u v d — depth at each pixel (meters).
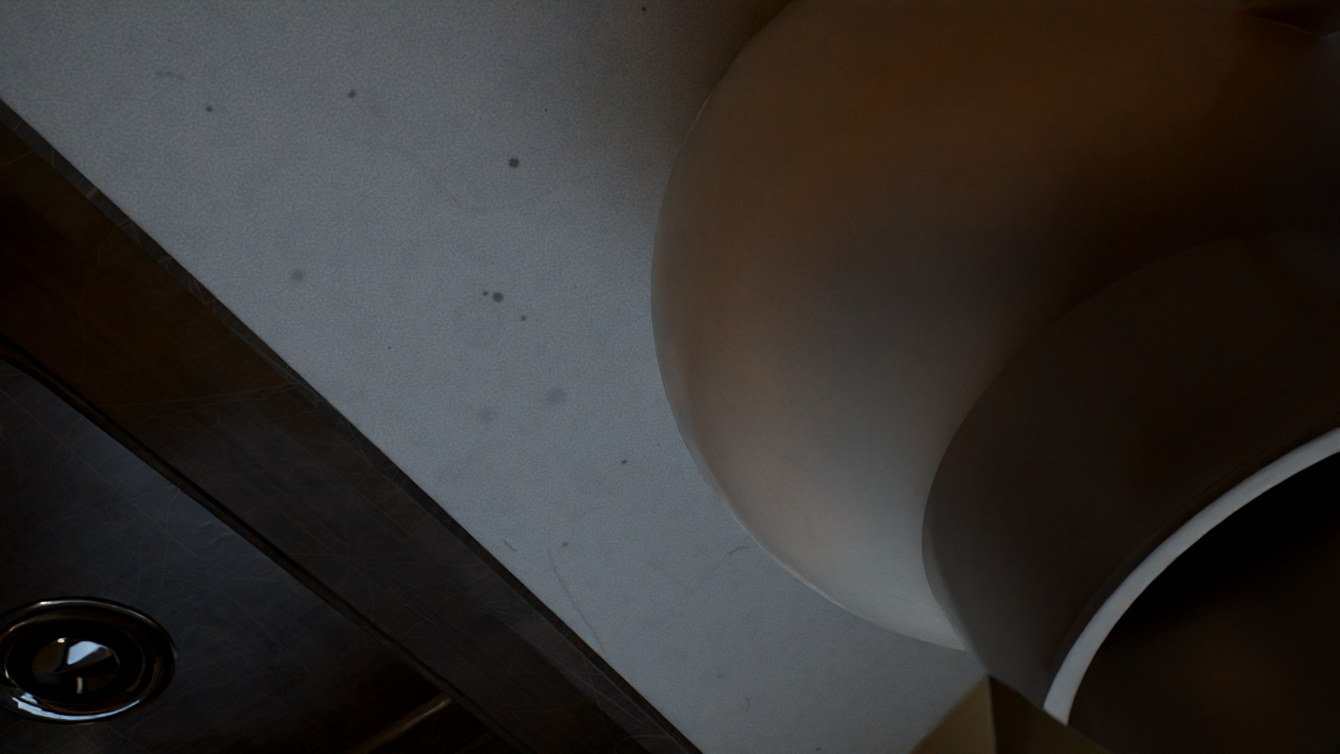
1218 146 0.158
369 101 0.244
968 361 0.161
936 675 0.413
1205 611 0.206
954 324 0.161
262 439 0.283
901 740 0.432
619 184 0.270
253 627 0.530
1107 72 0.161
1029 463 0.149
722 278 0.186
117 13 0.223
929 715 0.427
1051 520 0.143
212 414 0.276
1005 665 0.152
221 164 0.245
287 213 0.254
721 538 0.347
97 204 0.241
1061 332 0.154
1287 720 0.185
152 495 0.475
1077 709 0.193
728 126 0.193
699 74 0.259
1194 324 0.143
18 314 0.250
